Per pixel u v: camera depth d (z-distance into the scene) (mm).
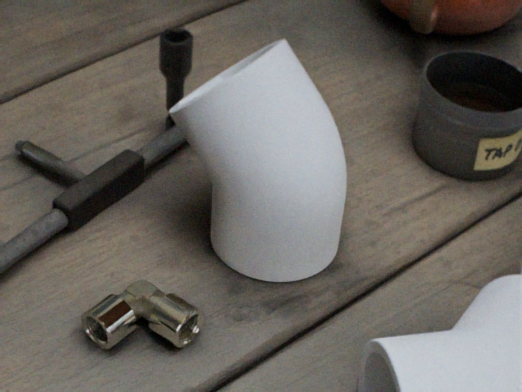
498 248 510
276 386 452
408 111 578
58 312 475
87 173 536
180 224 513
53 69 594
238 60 604
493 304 411
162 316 455
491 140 522
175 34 521
